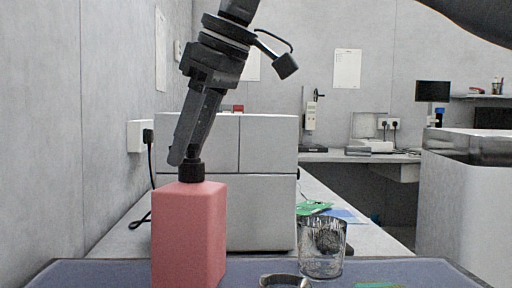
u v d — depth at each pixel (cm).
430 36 286.9
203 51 39.8
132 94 102.7
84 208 68.8
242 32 40.0
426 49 287.6
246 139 67.2
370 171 293.7
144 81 117.4
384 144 247.4
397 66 287.1
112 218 86.2
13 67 44.7
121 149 92.6
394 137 286.8
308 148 249.8
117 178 89.6
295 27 278.2
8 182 44.1
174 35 183.1
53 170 56.0
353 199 294.8
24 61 47.2
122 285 46.6
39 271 50.0
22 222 47.3
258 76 279.1
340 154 242.5
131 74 101.3
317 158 225.4
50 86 54.5
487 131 181.9
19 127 46.3
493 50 291.9
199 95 41.5
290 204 69.4
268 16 275.8
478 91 281.5
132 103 102.8
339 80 284.2
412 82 289.3
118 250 71.1
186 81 240.0
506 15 10.7
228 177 67.5
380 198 296.5
